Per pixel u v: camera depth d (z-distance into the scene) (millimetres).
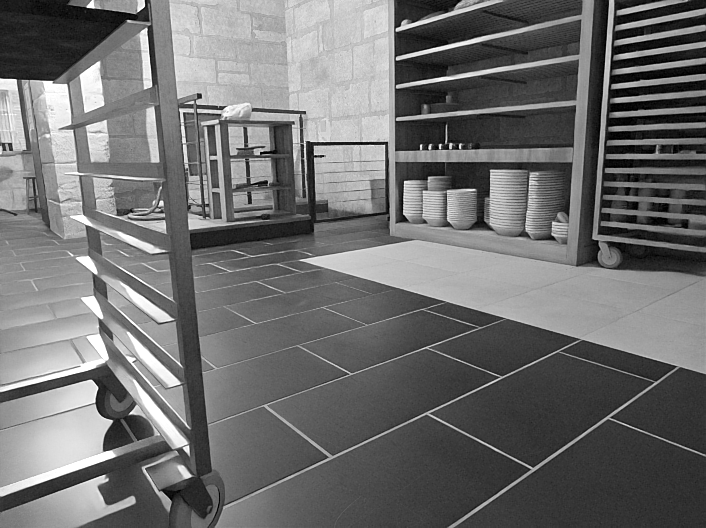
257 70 5633
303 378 1469
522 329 1826
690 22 2690
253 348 1706
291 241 3787
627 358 1550
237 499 956
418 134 3940
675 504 908
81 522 899
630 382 1391
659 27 2816
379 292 2355
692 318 1893
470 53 3450
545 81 3403
